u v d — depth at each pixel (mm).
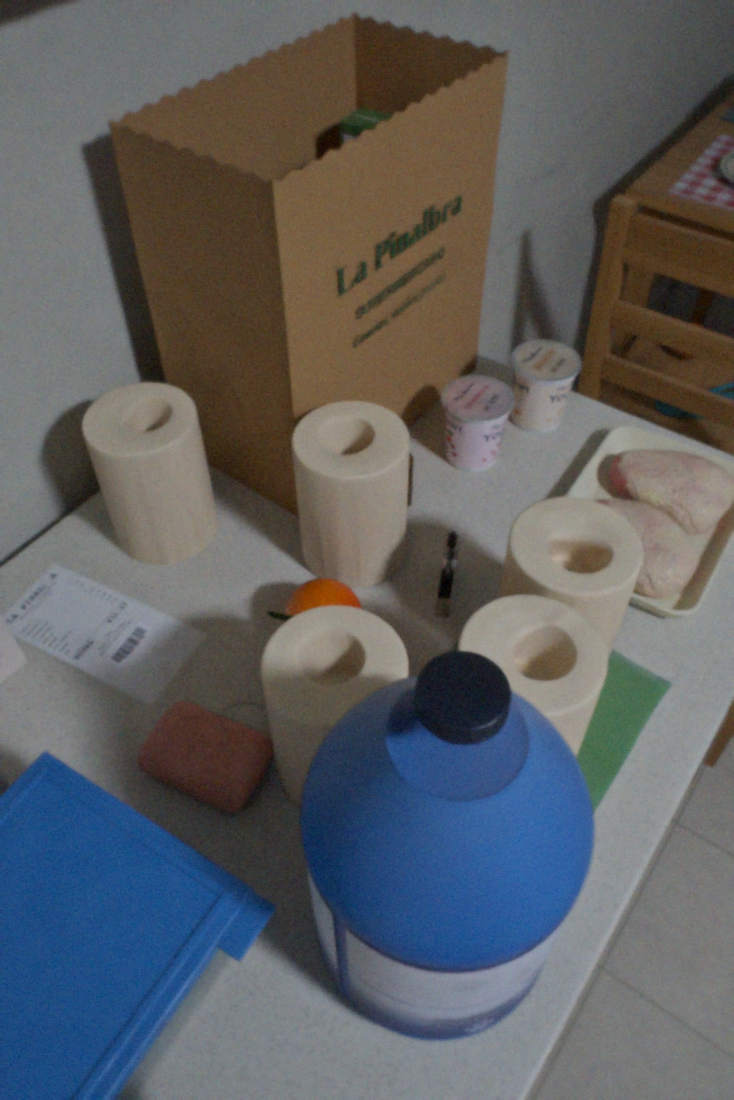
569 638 562
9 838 536
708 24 1778
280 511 829
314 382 725
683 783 638
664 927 1433
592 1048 1317
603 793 632
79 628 738
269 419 754
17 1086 447
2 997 475
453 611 747
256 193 592
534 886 384
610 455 863
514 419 904
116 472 702
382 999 469
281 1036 532
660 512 768
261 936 571
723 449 1542
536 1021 535
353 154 625
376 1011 495
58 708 689
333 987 550
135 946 492
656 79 1673
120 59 686
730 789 1593
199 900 509
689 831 1541
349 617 576
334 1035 532
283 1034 532
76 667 712
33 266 706
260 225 608
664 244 1226
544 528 624
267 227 605
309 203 612
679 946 1413
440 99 680
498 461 871
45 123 657
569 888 402
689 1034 1327
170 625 740
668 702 684
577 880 407
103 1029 464
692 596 742
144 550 773
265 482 823
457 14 1035
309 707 531
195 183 627
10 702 693
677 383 1389
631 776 643
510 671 545
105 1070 450
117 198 745
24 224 682
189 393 812
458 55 754
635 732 664
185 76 746
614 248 1275
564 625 566
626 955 1405
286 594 762
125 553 797
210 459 866
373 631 568
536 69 1258
